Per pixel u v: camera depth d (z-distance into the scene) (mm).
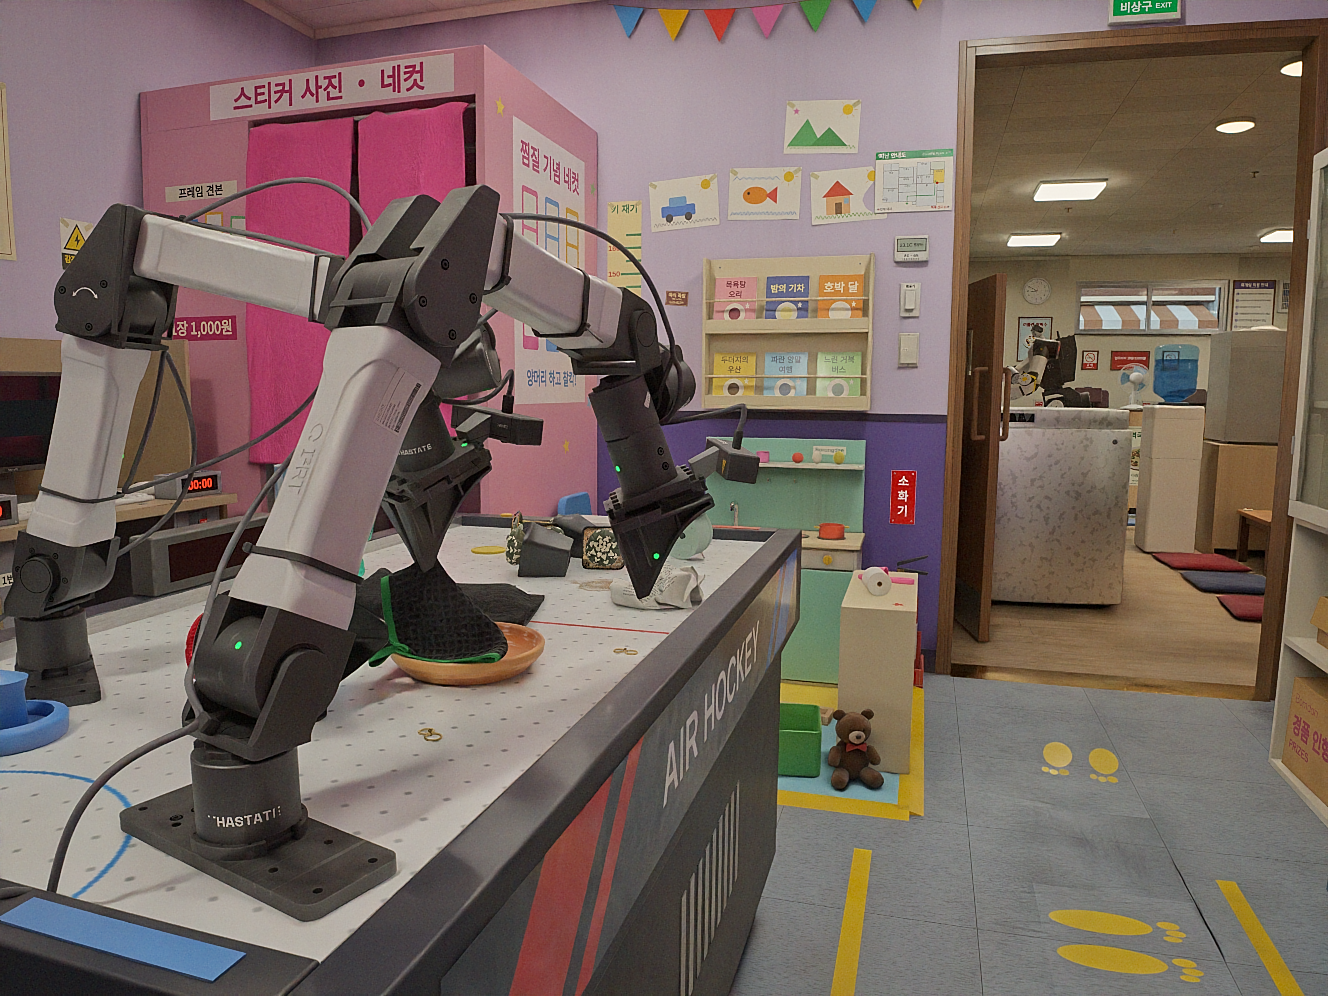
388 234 634
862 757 2366
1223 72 4404
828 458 3316
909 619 2379
